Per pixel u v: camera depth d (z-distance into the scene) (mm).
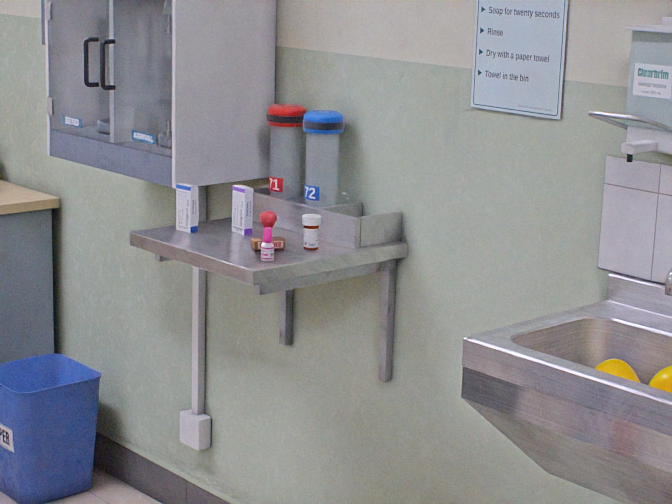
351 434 2840
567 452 1979
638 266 2224
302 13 2784
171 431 3363
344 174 2750
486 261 2486
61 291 3688
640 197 2203
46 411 3344
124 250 3419
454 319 2567
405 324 2672
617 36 2202
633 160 2204
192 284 3211
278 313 2975
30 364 3569
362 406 2802
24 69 3683
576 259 2326
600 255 2280
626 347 2139
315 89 2784
